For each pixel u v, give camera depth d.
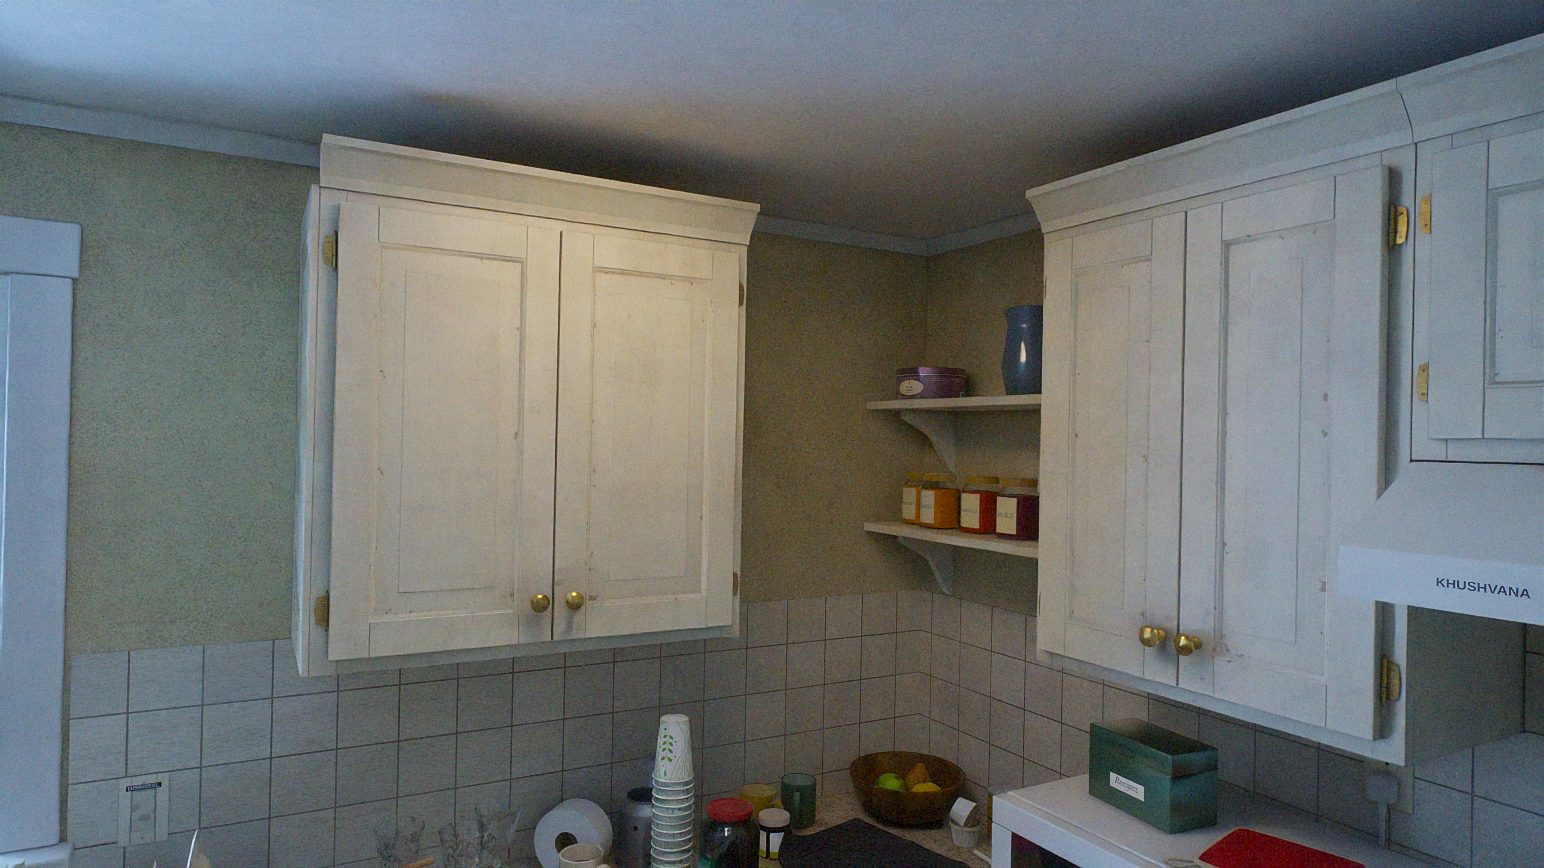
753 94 1.393
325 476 1.432
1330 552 1.179
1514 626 1.252
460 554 1.514
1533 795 1.253
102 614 1.550
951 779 2.193
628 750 2.000
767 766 2.170
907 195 1.945
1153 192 1.431
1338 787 1.475
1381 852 1.332
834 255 2.264
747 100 1.418
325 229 1.430
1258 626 1.262
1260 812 1.469
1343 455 1.167
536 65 1.301
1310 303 1.212
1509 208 1.025
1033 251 2.084
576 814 1.793
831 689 2.257
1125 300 1.465
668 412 1.693
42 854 1.475
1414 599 0.969
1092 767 1.524
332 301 1.435
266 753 1.662
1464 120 1.069
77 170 1.530
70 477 1.528
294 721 1.684
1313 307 1.210
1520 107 1.022
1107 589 1.484
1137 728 1.508
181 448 1.604
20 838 1.484
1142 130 1.516
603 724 1.972
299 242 1.692
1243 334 1.293
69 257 1.508
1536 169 0.998
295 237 1.688
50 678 1.501
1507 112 1.033
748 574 2.152
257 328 1.659
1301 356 1.220
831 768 2.258
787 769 2.197
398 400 1.468
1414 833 1.379
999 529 1.958
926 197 1.958
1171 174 1.390
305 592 1.419
